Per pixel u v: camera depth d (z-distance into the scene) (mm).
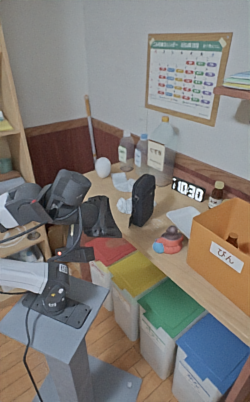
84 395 1011
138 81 1247
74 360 831
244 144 922
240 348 965
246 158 933
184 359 937
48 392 1212
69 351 638
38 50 1367
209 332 1018
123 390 1219
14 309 736
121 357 1358
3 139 1431
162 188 1159
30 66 1377
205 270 704
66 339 663
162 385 1248
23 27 1281
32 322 702
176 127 1151
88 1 1347
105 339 1439
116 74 1362
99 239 1486
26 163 1269
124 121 1442
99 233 605
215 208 735
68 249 569
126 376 1269
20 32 1283
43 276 636
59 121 1613
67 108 1607
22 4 1238
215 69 907
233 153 968
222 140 987
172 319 1065
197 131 1067
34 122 1520
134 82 1272
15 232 1563
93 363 1320
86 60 1542
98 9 1306
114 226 662
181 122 1119
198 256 709
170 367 1214
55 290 645
